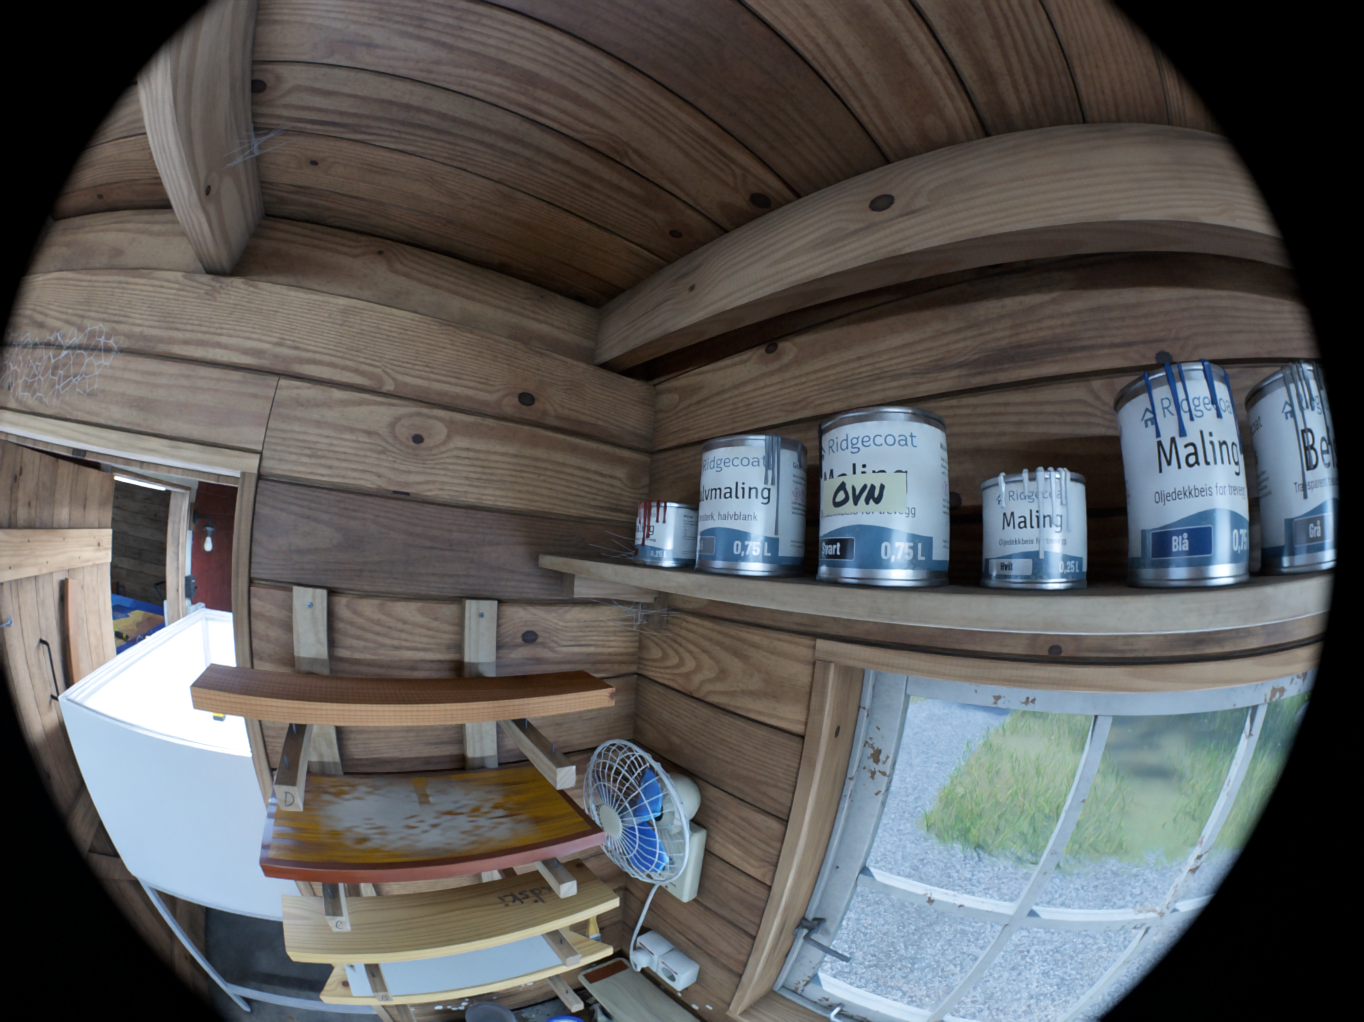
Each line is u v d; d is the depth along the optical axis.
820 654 0.412
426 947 0.196
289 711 0.212
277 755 0.299
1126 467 0.141
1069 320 0.231
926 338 0.358
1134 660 0.168
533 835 0.305
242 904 0.270
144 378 0.203
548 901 0.321
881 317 0.401
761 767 0.446
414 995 0.166
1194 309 0.107
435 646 0.464
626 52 0.200
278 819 0.188
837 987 0.316
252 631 0.311
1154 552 0.109
